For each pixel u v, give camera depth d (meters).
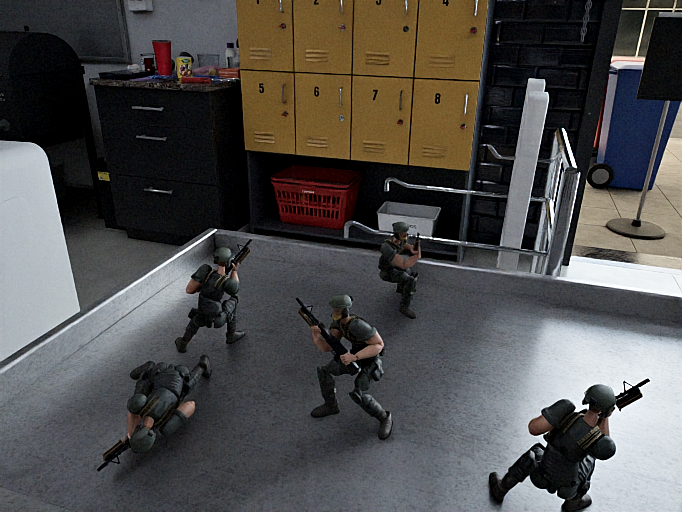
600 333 0.640
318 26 2.417
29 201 1.378
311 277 0.766
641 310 0.676
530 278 0.705
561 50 2.547
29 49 2.723
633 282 2.684
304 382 0.544
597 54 2.439
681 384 0.552
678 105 3.838
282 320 0.655
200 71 2.805
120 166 2.836
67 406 0.505
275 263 0.807
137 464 0.441
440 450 0.461
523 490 0.423
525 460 0.383
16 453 0.449
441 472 0.439
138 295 0.678
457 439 0.474
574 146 2.689
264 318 0.659
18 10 3.352
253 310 0.676
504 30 2.586
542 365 0.578
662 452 0.463
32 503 0.401
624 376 0.563
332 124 2.575
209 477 0.430
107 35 3.228
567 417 0.359
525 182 0.713
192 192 2.760
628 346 0.615
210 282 0.548
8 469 0.434
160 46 2.756
